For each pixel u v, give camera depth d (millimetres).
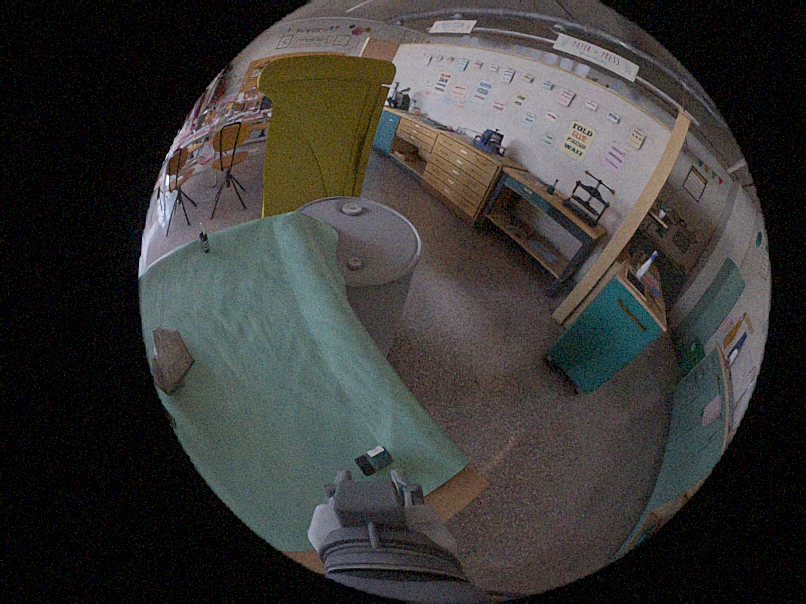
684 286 3384
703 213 2881
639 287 1239
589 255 2453
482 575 486
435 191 2975
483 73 2541
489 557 604
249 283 330
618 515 813
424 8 2902
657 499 748
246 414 200
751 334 1002
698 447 798
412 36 5654
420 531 73
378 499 78
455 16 2642
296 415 239
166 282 202
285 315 329
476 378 1415
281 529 100
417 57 3123
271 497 136
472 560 579
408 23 4382
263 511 107
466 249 2379
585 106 1924
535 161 2564
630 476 1104
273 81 528
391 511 71
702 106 871
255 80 3265
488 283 2124
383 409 294
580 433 1336
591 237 1925
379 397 304
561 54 3589
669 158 1085
